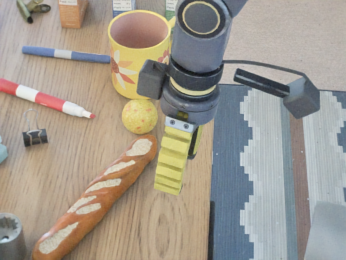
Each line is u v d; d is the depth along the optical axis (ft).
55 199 3.434
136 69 3.698
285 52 7.884
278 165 6.843
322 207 3.736
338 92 7.474
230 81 7.590
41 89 3.905
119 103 3.841
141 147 3.552
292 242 6.291
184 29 2.051
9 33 4.198
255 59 7.810
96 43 4.146
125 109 3.628
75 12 4.146
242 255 6.204
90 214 3.281
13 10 4.332
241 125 7.167
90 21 4.270
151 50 3.628
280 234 6.344
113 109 3.813
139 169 3.479
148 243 3.278
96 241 3.284
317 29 8.132
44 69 4.005
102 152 3.622
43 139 3.640
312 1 8.453
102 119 3.766
